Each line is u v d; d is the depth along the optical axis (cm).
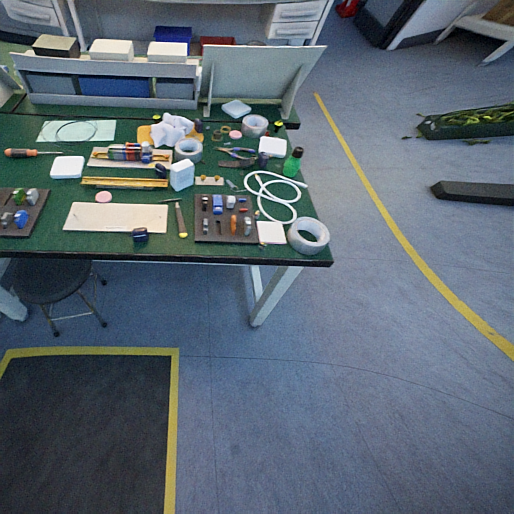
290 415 121.0
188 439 115.2
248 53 107.1
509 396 136.9
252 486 110.7
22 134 115.1
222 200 92.2
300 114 273.5
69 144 111.2
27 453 114.8
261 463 113.3
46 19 271.0
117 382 125.0
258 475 111.9
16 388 125.0
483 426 129.9
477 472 123.0
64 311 145.1
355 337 141.0
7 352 133.4
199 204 90.8
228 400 122.5
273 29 268.7
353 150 238.1
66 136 114.8
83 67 117.3
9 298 126.9
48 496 109.8
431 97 288.4
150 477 109.9
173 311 146.2
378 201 200.5
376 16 384.5
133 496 108.2
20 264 110.8
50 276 108.0
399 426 124.4
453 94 288.1
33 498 110.2
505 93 280.3
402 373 134.3
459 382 136.2
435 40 355.6
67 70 118.5
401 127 259.5
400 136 250.8
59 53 114.8
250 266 145.4
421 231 184.4
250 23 334.0
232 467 112.2
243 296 152.4
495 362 143.0
